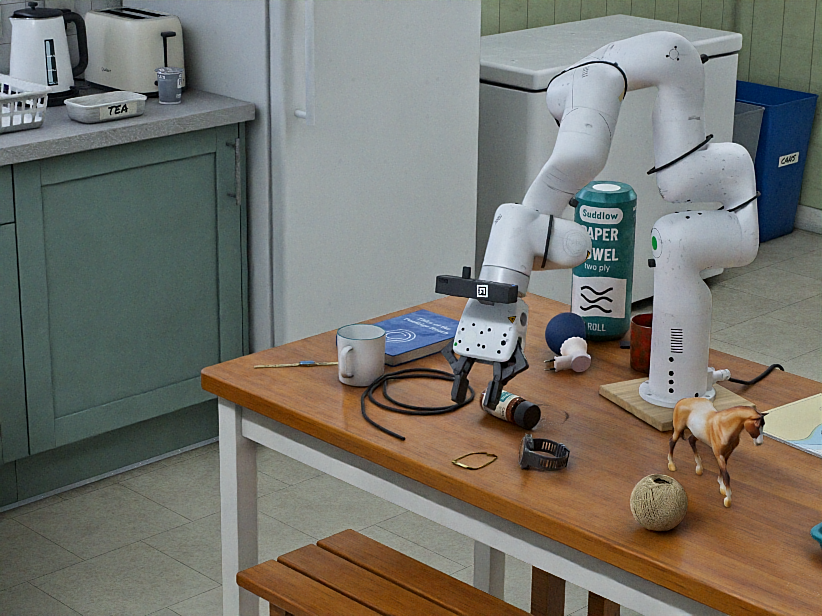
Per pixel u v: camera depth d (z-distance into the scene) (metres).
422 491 2.844
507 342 2.706
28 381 4.219
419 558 4.119
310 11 4.332
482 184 5.440
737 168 2.903
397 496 2.891
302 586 3.008
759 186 6.505
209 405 4.717
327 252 4.641
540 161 5.298
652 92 5.591
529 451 2.732
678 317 2.925
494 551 3.739
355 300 4.753
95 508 4.356
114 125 4.199
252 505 3.223
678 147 2.890
